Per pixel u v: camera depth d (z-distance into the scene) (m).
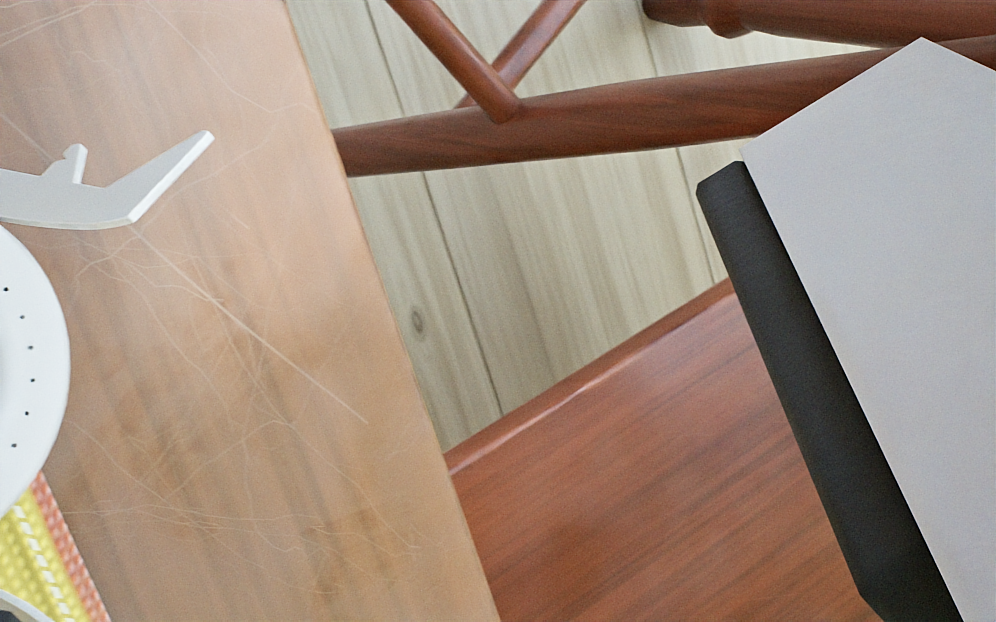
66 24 0.435
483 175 1.562
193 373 0.468
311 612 0.498
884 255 0.064
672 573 1.284
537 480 1.206
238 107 0.463
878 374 0.057
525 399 1.623
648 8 1.623
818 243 0.068
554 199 1.607
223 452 0.476
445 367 1.571
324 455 0.493
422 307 1.549
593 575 1.245
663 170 1.669
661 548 1.275
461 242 1.560
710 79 1.131
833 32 1.519
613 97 1.171
